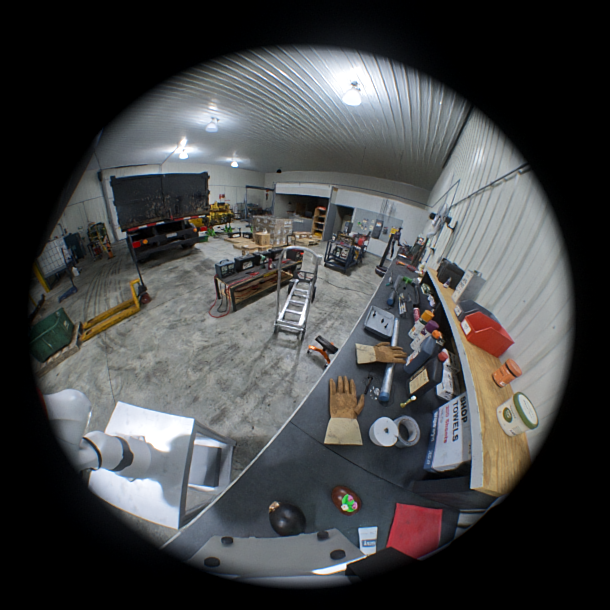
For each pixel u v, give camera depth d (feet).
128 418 1.232
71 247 8.985
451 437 0.996
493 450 0.485
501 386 0.914
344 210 26.607
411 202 25.442
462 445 0.802
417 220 16.933
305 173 34.910
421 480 0.928
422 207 24.589
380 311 3.312
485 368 1.164
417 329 2.660
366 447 1.277
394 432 1.214
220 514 0.649
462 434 0.888
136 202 6.469
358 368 2.115
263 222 15.824
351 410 1.532
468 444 0.747
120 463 0.623
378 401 1.723
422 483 0.832
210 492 1.987
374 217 20.319
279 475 1.020
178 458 1.135
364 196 19.470
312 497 0.886
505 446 0.469
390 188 26.386
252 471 1.011
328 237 25.503
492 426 0.636
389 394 1.698
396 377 2.035
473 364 1.207
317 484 0.983
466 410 1.030
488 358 1.308
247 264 8.132
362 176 28.173
